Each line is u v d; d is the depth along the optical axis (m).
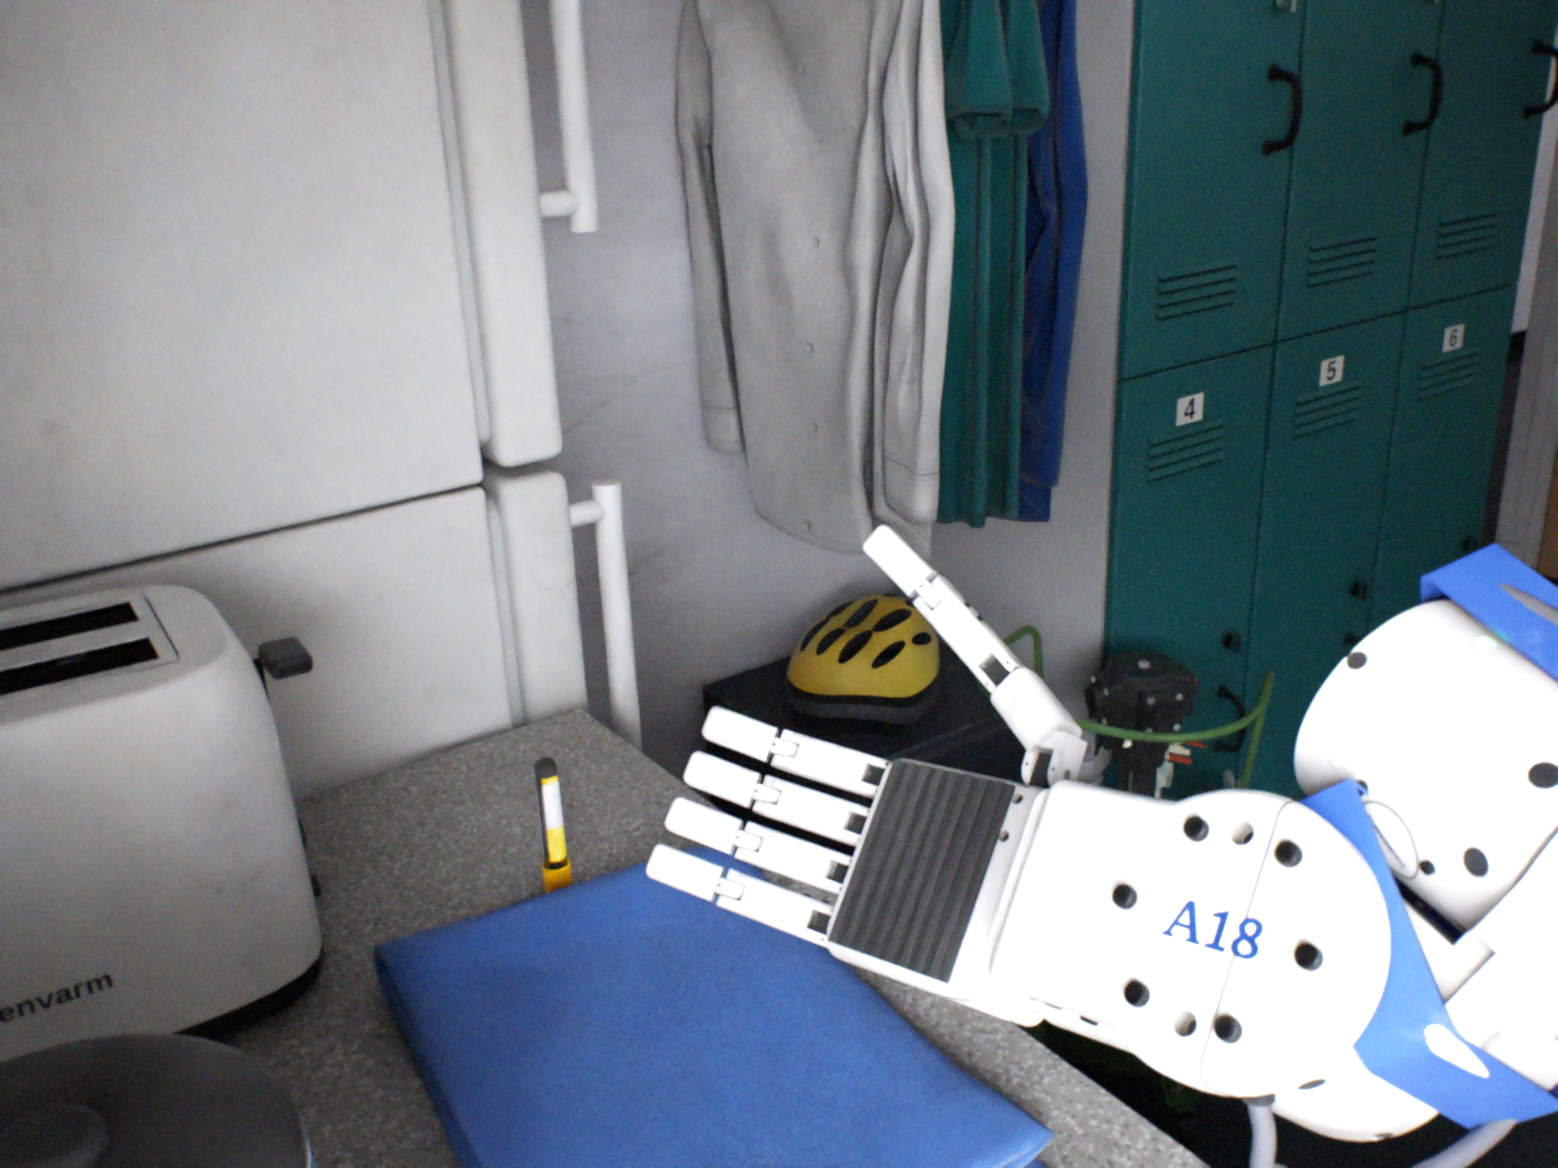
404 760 1.015
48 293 0.805
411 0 0.872
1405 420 2.211
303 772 0.974
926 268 1.525
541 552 1.031
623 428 1.970
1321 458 2.113
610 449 1.968
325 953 0.786
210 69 0.820
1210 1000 0.388
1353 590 2.251
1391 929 0.381
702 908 0.771
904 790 0.543
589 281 1.879
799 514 1.807
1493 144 2.138
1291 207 1.914
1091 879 0.428
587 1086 0.651
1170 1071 0.389
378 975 0.751
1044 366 1.674
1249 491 2.037
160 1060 0.372
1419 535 2.327
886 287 1.581
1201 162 1.791
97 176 0.802
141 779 0.661
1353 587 2.248
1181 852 0.412
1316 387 2.058
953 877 0.511
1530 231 5.385
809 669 1.950
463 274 0.952
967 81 1.491
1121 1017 0.403
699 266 1.868
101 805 0.655
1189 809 0.417
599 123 1.825
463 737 1.037
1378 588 2.302
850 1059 0.659
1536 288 3.436
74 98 0.785
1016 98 1.526
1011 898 0.452
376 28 0.865
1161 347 1.845
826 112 1.612
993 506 1.729
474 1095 0.644
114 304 0.826
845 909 0.537
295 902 0.733
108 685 0.662
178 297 0.844
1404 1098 0.412
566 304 1.869
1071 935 0.424
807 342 1.726
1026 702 0.531
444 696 1.019
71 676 0.700
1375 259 2.046
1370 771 0.411
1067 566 1.985
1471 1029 0.364
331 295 0.895
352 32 0.858
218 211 0.843
